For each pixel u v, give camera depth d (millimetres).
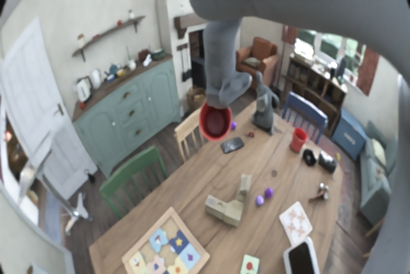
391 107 670
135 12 1360
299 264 344
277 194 636
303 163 729
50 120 885
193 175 738
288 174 698
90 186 1509
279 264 437
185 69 1987
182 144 1936
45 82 706
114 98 1304
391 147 671
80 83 1017
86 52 1108
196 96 2180
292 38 2037
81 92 1056
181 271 450
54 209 1156
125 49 1501
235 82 291
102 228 1184
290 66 2183
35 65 509
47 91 762
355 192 1160
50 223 994
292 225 526
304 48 2092
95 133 1254
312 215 533
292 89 2369
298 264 349
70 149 1235
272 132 866
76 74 1104
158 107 1806
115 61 1467
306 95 2309
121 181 630
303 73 2042
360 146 1315
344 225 968
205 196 663
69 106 1157
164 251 502
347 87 1498
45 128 838
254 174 719
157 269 449
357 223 900
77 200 1347
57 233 954
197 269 455
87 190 1465
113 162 1573
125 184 1560
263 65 2134
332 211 512
